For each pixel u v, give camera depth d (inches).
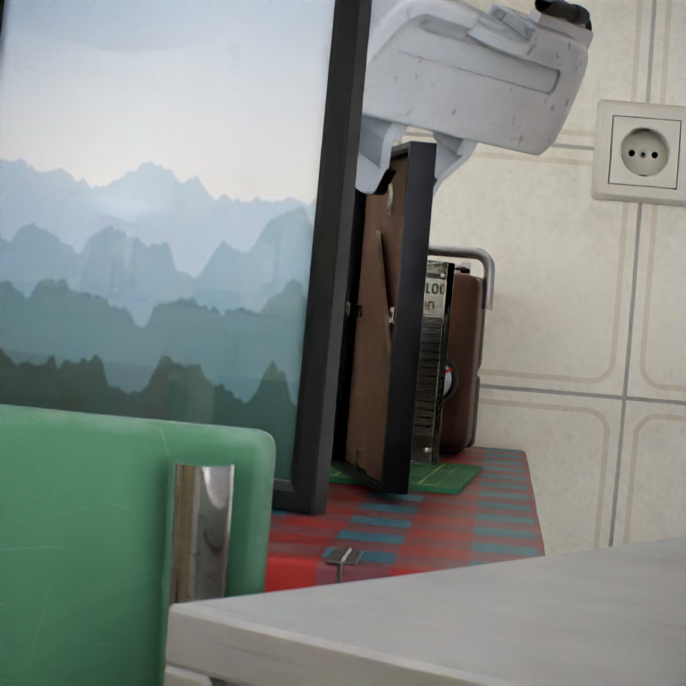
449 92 35.60
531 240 53.79
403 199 37.08
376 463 36.68
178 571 20.78
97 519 21.72
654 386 53.42
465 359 48.94
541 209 53.75
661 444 53.41
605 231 53.55
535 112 37.97
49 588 21.81
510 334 53.88
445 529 31.59
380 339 37.23
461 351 48.92
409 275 35.60
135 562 21.66
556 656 15.59
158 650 21.63
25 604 21.85
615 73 53.47
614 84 53.48
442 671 14.71
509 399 53.89
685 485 53.34
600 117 53.27
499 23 35.88
